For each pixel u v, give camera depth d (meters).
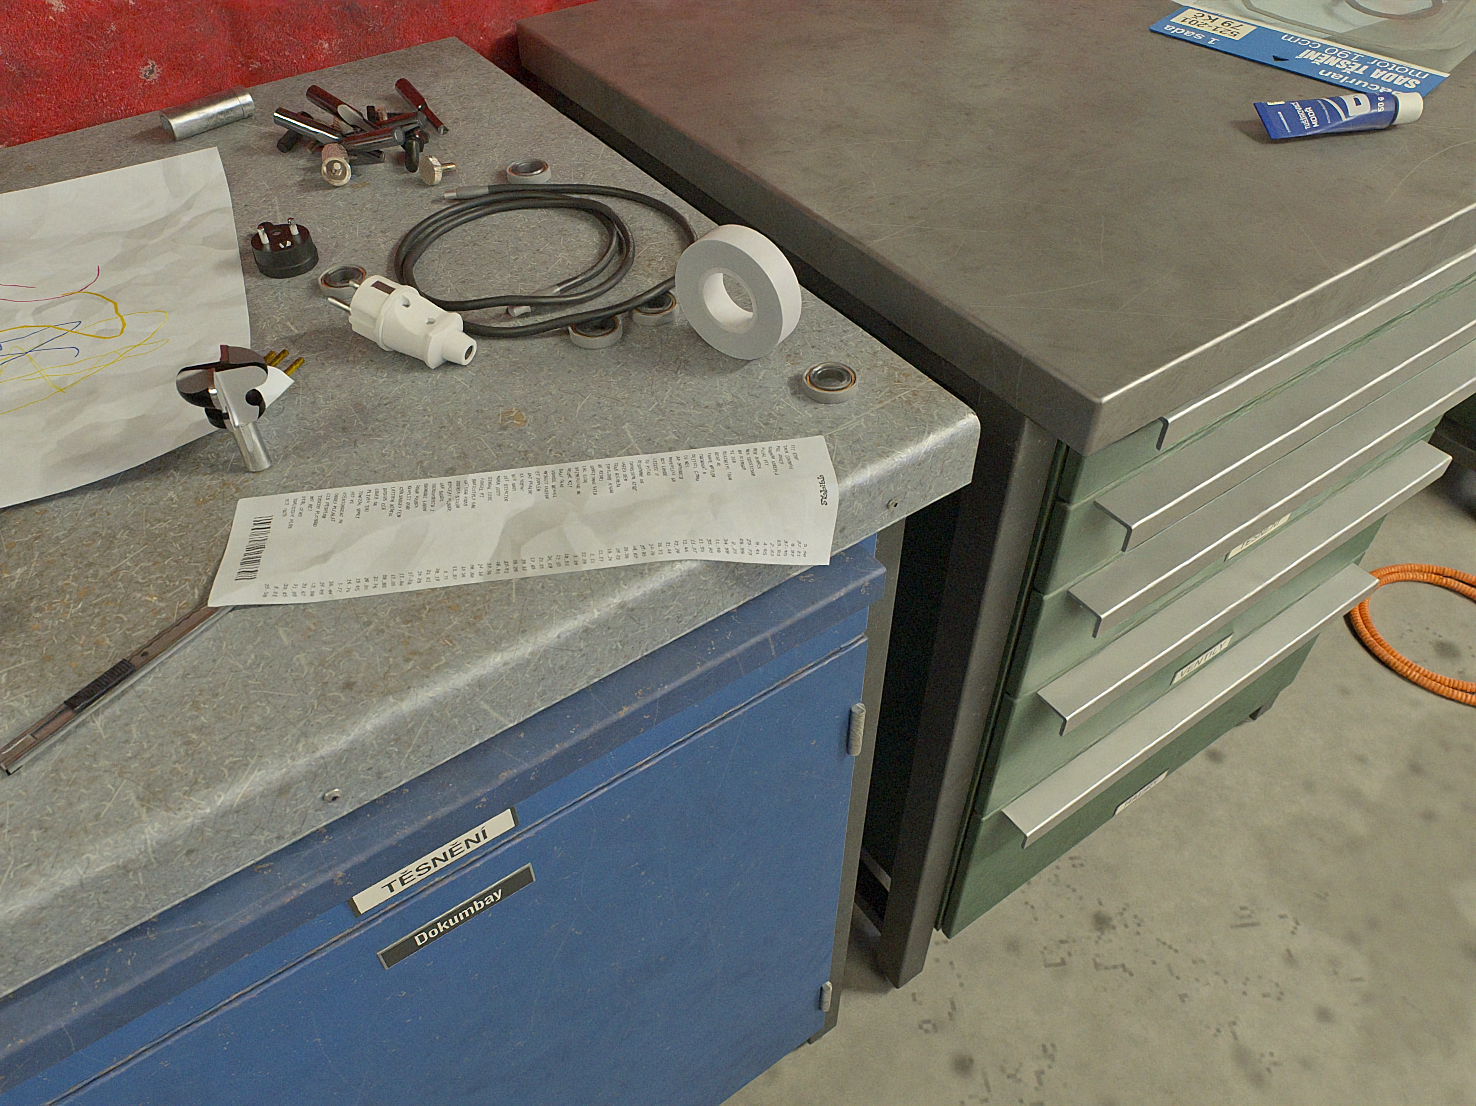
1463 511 1.831
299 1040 0.580
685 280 0.613
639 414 0.593
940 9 1.008
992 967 1.293
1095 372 0.614
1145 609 0.932
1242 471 0.780
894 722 1.073
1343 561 1.217
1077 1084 1.200
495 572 0.511
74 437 0.576
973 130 0.831
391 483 0.555
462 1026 0.675
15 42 0.816
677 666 0.540
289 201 0.767
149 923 0.448
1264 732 1.523
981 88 0.884
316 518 0.538
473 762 0.501
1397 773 1.474
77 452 0.567
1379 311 0.754
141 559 0.521
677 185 0.910
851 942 1.316
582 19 1.000
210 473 0.563
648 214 0.746
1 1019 0.421
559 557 0.517
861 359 0.626
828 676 0.686
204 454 0.574
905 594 0.953
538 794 0.579
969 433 0.591
